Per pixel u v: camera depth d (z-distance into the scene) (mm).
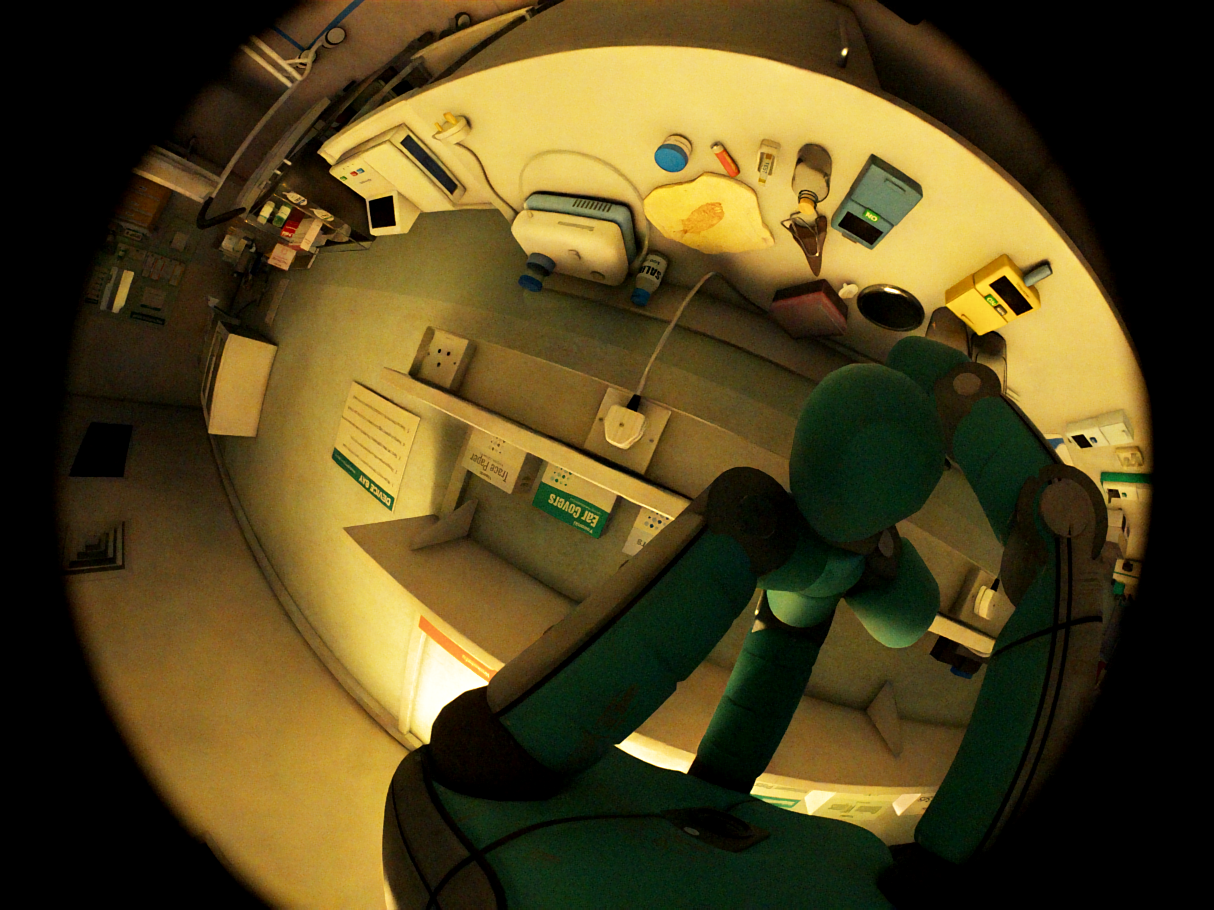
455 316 806
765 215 323
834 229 276
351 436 906
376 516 871
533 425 456
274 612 994
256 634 809
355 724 795
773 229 342
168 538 692
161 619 395
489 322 774
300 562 1037
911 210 170
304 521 1015
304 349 1063
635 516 672
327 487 957
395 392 857
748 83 141
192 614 573
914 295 278
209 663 493
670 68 154
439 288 830
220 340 939
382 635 876
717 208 342
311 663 915
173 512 829
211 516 1104
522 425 461
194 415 1696
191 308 1318
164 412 1281
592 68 174
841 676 533
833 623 551
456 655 530
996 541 414
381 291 911
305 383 1038
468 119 277
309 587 1018
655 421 386
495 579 640
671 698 462
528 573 731
